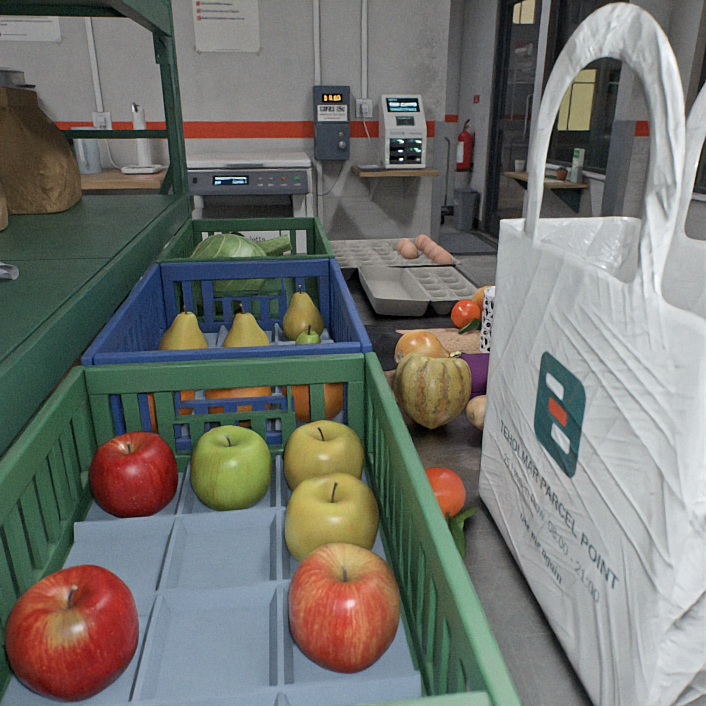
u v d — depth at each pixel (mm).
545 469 449
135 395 593
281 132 3105
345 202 3270
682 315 287
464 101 6590
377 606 386
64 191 1234
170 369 587
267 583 458
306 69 3017
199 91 2992
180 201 1410
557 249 413
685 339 285
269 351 627
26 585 438
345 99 2966
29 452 451
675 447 295
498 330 531
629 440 337
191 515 535
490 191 6072
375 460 578
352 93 3082
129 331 778
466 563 521
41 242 960
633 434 333
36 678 363
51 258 858
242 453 544
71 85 2914
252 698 371
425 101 3140
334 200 3259
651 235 308
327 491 497
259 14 2907
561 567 430
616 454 351
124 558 503
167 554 489
